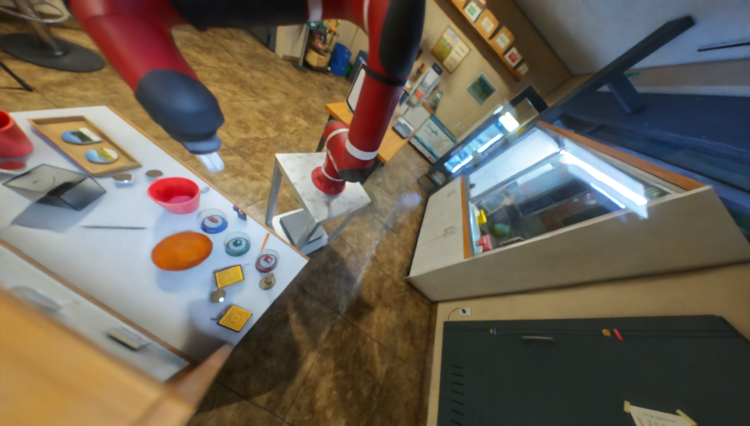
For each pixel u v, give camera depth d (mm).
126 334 275
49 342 105
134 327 360
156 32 223
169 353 341
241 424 855
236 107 1903
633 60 1543
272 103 2288
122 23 200
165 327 404
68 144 462
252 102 2085
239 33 2730
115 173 491
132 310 389
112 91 1289
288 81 2805
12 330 100
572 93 1887
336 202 876
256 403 918
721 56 1334
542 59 3216
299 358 1115
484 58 3512
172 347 388
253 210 1435
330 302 1403
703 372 610
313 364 1138
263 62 2682
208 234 543
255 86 2272
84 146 478
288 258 642
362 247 1885
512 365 1042
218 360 259
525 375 969
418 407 1362
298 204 1710
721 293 729
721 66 1321
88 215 423
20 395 92
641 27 1661
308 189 818
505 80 3586
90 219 421
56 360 103
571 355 888
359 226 2021
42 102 1035
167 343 391
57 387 99
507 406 940
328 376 1150
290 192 1730
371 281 1725
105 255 407
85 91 1191
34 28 1070
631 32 1774
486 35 3159
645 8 1518
